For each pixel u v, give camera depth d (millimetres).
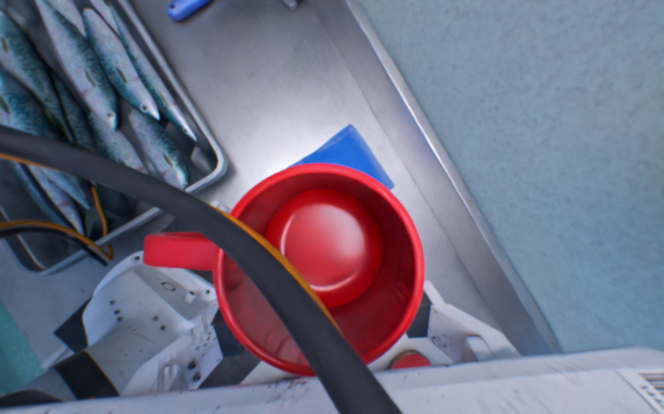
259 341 96
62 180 413
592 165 237
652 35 165
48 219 453
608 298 298
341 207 188
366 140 522
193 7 482
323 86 517
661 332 264
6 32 437
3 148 61
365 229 186
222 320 100
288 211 184
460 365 69
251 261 54
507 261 416
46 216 453
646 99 183
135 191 65
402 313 96
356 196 162
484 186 383
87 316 365
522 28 228
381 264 170
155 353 301
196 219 62
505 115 289
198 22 497
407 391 62
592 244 279
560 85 225
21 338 1215
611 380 62
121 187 66
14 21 449
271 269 51
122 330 314
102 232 461
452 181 411
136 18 416
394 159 527
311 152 511
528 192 318
